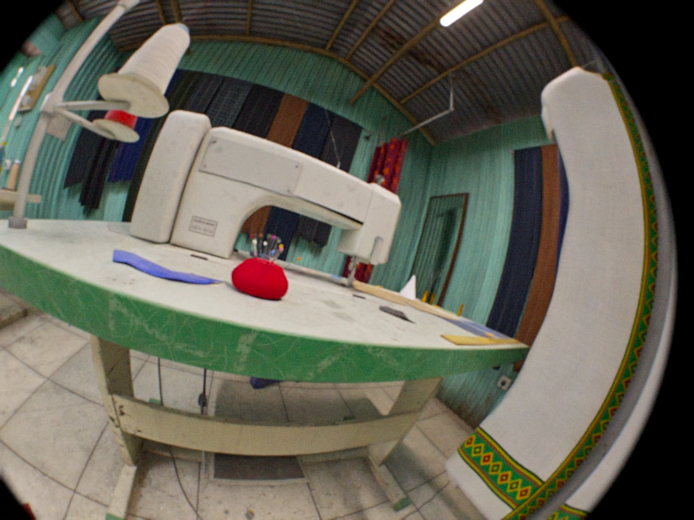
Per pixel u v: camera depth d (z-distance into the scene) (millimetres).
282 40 1198
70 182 918
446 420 1036
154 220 279
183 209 312
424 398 575
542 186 752
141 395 650
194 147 286
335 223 449
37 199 440
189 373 949
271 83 1377
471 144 1414
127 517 163
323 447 478
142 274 146
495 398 880
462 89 1097
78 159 902
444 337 243
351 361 159
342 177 381
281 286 202
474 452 238
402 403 653
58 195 944
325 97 1538
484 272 1248
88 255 129
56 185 877
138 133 1071
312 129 1449
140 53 83
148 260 183
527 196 835
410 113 1725
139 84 94
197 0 561
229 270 283
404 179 1930
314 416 945
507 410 222
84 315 92
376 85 1566
